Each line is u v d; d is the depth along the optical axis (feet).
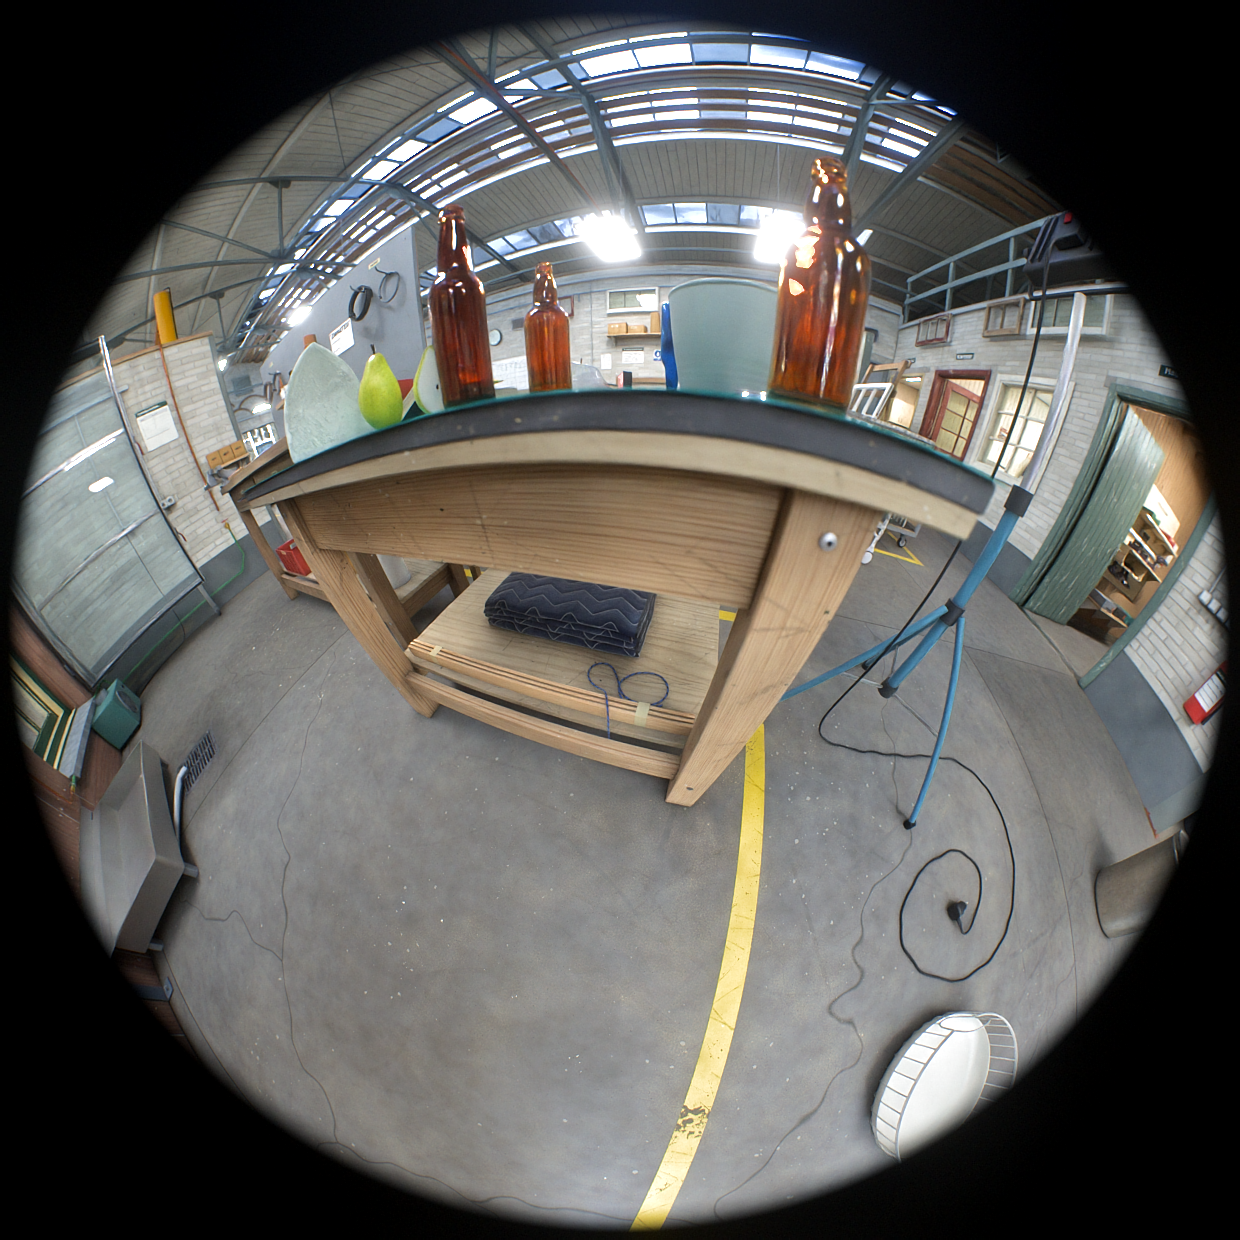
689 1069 0.596
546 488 0.755
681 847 1.879
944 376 6.041
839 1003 0.748
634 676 2.305
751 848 1.817
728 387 1.228
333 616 3.988
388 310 1.780
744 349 1.049
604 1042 0.784
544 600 2.526
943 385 6.445
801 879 1.563
